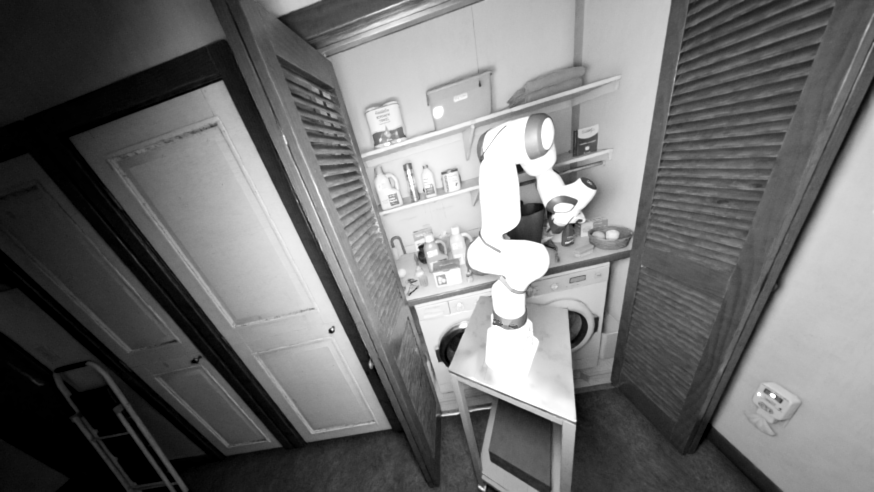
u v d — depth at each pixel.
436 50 1.364
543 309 0.846
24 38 0.651
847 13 0.427
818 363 0.667
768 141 0.557
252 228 0.891
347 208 0.678
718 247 0.704
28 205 0.854
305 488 1.278
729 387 0.912
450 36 1.338
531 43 1.351
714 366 0.788
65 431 1.558
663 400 1.025
